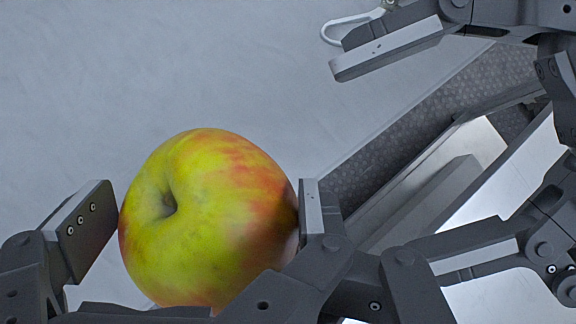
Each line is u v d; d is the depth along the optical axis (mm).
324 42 534
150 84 503
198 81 510
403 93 538
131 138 493
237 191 123
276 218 130
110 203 139
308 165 513
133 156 490
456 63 552
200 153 129
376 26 118
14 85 483
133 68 502
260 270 127
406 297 80
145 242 124
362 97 531
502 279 634
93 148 486
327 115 523
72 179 479
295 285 78
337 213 122
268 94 517
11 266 88
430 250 126
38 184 473
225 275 120
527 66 1468
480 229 125
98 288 468
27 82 485
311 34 533
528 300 636
